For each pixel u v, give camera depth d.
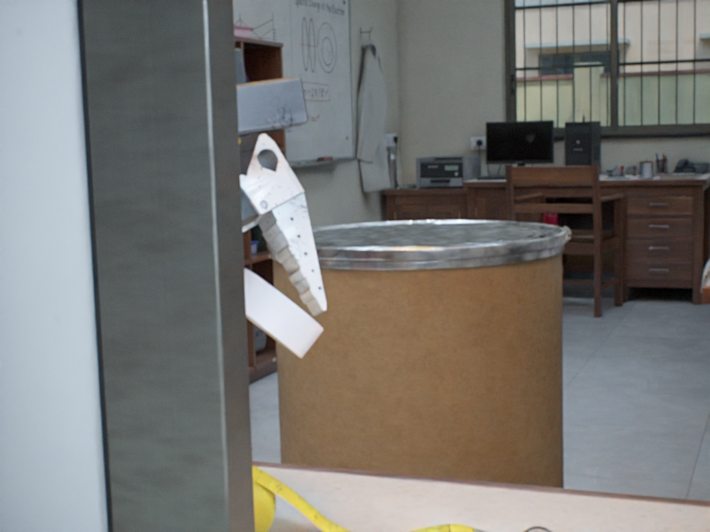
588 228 7.569
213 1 0.321
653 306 6.704
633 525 0.571
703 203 7.243
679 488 3.370
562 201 7.580
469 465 1.938
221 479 0.334
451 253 1.879
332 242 2.039
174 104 0.325
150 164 0.330
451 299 1.898
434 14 7.845
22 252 0.357
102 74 0.332
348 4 7.011
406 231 2.215
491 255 1.901
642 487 3.390
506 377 1.949
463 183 7.122
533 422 2.000
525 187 7.013
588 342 5.660
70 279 0.351
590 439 3.921
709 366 5.026
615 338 5.744
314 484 0.653
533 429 2.002
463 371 1.917
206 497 0.337
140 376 0.340
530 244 1.944
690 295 7.083
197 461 0.337
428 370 1.909
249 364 4.931
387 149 7.777
